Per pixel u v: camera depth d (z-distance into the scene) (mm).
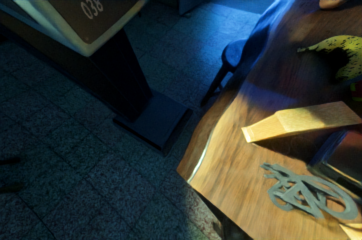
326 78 341
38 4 157
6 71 1380
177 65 1393
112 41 452
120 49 493
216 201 242
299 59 370
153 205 881
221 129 298
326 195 232
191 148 333
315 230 229
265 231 226
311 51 377
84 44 200
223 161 269
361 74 340
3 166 1032
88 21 192
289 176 228
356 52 327
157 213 864
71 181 965
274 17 457
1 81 1333
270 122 216
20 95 1273
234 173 260
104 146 1056
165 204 881
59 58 356
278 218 233
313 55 371
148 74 1355
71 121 1158
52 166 1013
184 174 285
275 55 381
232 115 311
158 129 815
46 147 1073
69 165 1009
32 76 1361
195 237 814
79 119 1164
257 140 272
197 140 323
